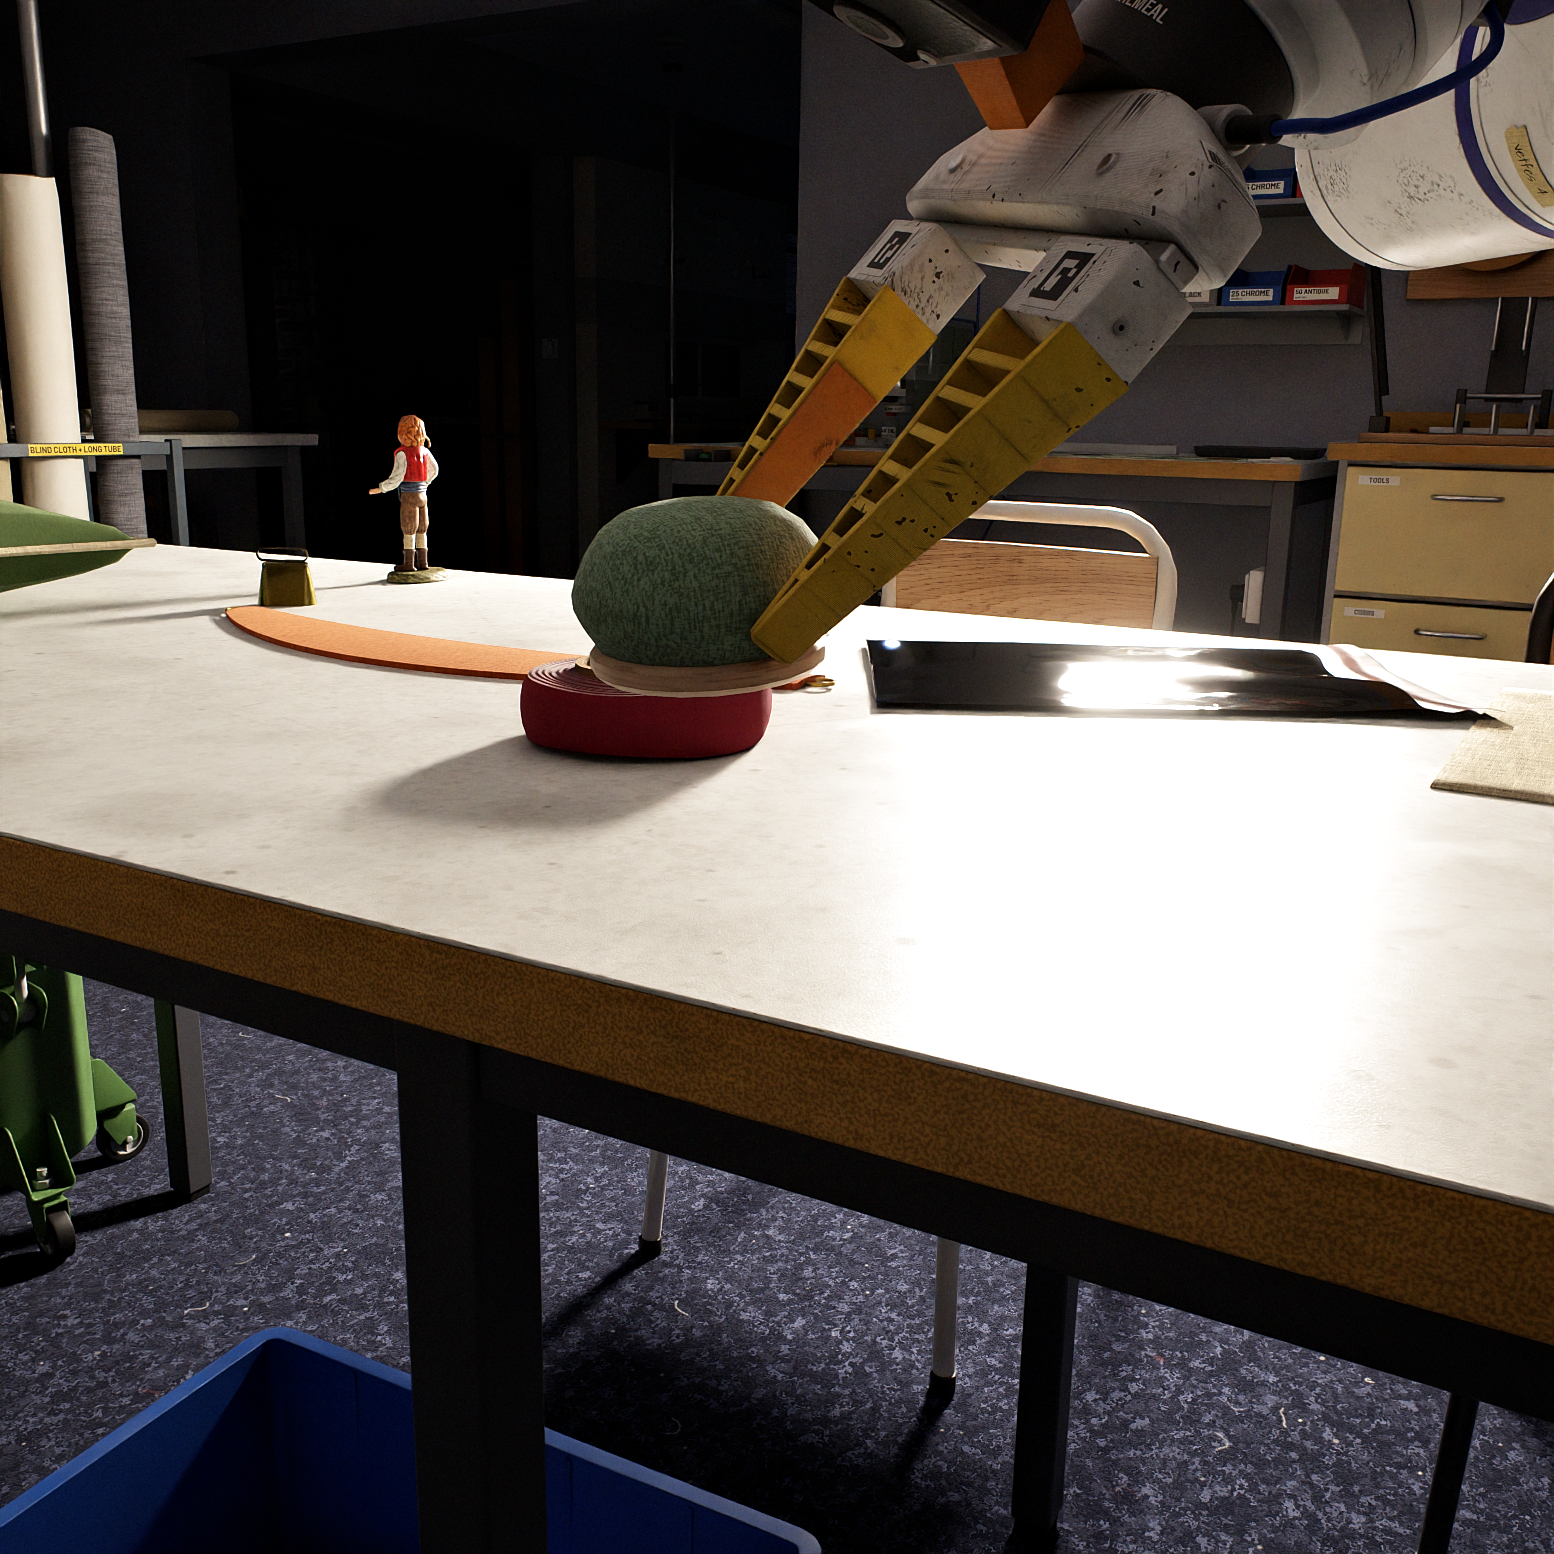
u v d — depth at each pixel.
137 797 0.604
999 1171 0.370
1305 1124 0.341
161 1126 1.968
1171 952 0.450
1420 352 3.169
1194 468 2.785
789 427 0.426
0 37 5.142
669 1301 1.602
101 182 2.850
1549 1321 0.312
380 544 10.175
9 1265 1.647
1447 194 0.500
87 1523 1.031
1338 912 0.489
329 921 0.473
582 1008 0.428
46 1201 1.637
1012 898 0.497
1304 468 2.729
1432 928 0.475
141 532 3.026
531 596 1.266
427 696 0.824
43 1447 1.362
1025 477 2.977
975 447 0.339
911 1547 1.261
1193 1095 0.355
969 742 0.733
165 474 4.022
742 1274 1.655
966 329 3.557
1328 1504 1.320
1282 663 0.970
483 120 5.965
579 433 6.747
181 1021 1.729
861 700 0.835
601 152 6.644
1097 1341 1.546
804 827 0.578
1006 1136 0.367
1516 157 0.457
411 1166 0.522
